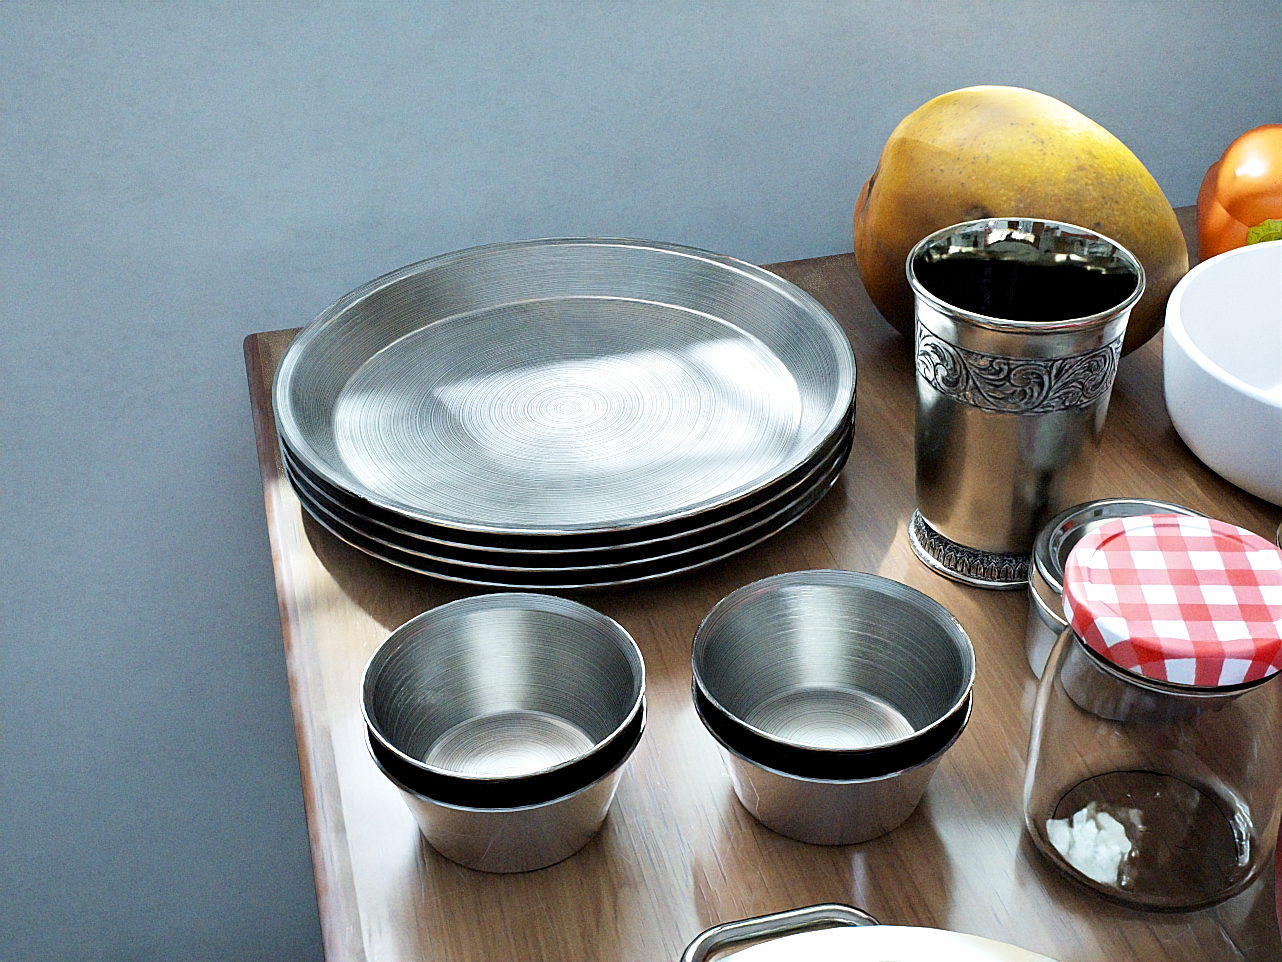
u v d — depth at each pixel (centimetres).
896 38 88.6
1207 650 48.6
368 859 56.8
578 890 55.5
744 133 89.4
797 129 90.0
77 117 81.2
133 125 82.0
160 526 93.4
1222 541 52.7
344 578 69.0
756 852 56.7
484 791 53.0
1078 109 93.2
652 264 81.5
